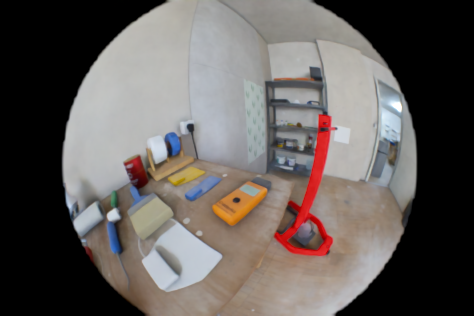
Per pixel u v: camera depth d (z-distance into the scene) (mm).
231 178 345
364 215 669
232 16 423
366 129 915
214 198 265
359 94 766
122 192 261
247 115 1099
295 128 1417
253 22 632
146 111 354
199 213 219
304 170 1707
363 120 904
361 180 1276
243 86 939
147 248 116
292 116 1753
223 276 100
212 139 767
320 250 539
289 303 246
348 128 1146
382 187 846
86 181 115
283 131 1960
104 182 213
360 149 1103
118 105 218
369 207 715
